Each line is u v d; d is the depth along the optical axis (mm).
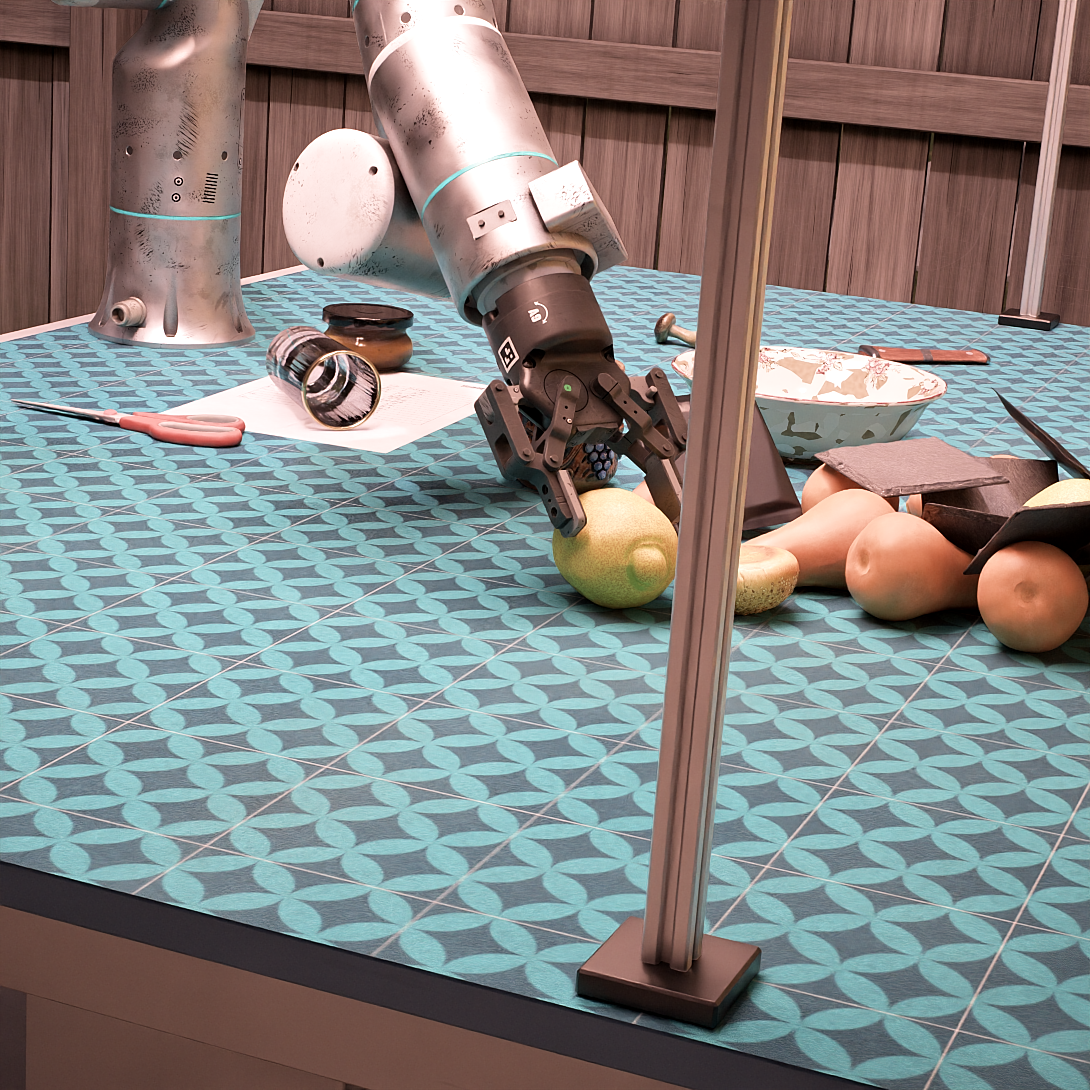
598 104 3618
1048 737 1254
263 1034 980
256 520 1572
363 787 1114
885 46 3440
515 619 1394
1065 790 1177
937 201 3465
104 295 2170
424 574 1474
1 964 1028
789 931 988
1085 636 1444
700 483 868
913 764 1199
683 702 893
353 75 3749
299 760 1143
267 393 1969
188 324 2135
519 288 1441
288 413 1899
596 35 3594
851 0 3443
